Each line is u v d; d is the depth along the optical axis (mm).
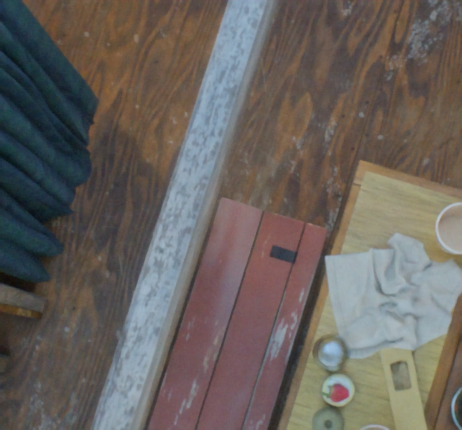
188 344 3195
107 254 3695
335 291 2888
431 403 2844
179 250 1395
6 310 3235
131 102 3751
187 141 1411
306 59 3736
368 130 3696
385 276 2845
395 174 2918
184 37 3768
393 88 3708
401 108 3698
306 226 3217
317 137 3702
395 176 2918
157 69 3760
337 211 3669
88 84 3767
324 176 3685
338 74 3724
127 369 1381
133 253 3690
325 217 3669
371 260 2871
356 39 3734
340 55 3731
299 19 3753
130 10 3790
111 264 3690
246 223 3227
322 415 2790
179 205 1402
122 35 3781
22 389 3657
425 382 2850
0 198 2901
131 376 1380
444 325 2860
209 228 3686
